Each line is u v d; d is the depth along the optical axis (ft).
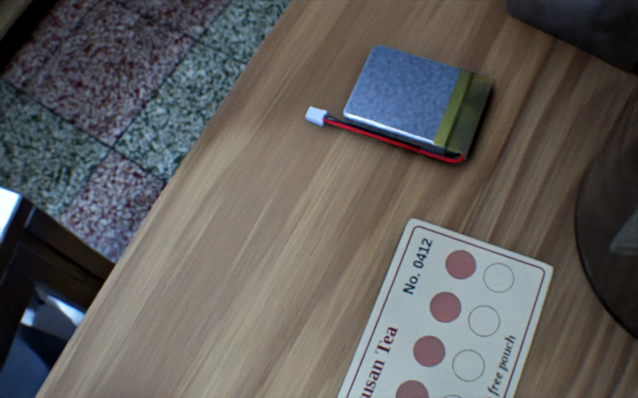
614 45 0.790
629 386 0.666
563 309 0.709
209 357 0.729
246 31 4.569
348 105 0.817
